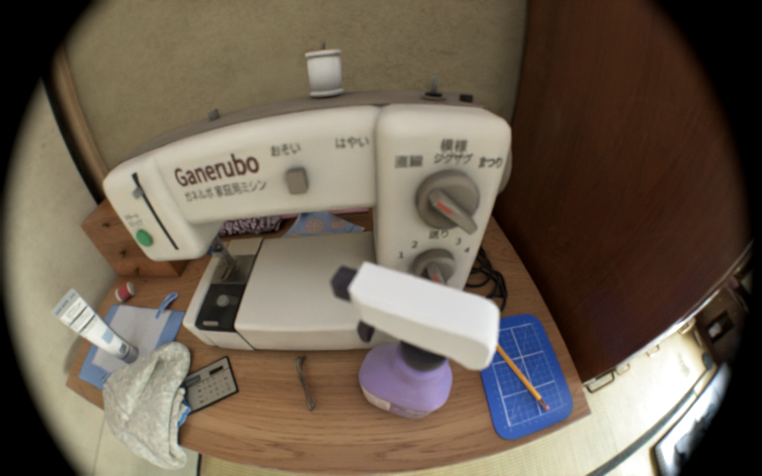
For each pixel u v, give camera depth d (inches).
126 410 6.64
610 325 8.82
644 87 5.00
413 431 9.13
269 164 6.30
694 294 4.06
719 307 21.36
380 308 4.31
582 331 10.97
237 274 12.47
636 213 7.23
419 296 4.38
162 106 13.51
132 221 6.54
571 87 9.61
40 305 7.44
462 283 10.18
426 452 8.33
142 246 7.47
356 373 11.44
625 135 7.01
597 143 8.98
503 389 10.10
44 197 8.24
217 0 8.98
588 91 8.47
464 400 10.04
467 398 10.09
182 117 14.70
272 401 10.13
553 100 11.51
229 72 13.18
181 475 17.76
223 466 23.23
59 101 7.71
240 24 10.79
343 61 13.96
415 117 5.47
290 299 11.26
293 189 6.49
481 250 17.43
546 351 11.25
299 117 5.86
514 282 15.28
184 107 14.17
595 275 10.22
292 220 21.28
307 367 11.65
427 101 6.45
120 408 6.48
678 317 4.74
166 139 6.56
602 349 9.14
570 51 8.52
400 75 14.92
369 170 6.73
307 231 19.70
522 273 15.82
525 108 14.68
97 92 10.07
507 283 15.27
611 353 8.43
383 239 8.19
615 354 8.13
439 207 5.83
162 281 15.92
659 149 5.29
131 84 11.15
